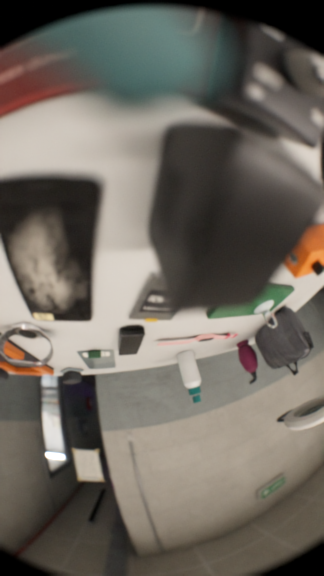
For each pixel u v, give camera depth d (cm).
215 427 114.0
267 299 21.9
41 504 60.0
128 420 114.1
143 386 133.4
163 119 5.2
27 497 52.5
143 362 39.9
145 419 116.1
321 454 72.8
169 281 7.2
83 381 435.9
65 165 6.2
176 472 87.8
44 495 77.4
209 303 6.6
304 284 23.7
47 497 78.8
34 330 17.5
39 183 6.0
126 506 62.4
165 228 7.2
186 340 31.8
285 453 88.5
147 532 42.6
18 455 88.1
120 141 6.0
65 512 72.8
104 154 6.4
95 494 141.7
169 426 113.9
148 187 8.5
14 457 80.4
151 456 96.4
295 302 30.2
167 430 111.6
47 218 7.7
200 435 109.6
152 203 9.2
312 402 24.5
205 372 145.5
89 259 11.0
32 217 7.3
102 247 11.5
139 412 119.3
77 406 334.9
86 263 11.3
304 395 127.6
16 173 5.2
